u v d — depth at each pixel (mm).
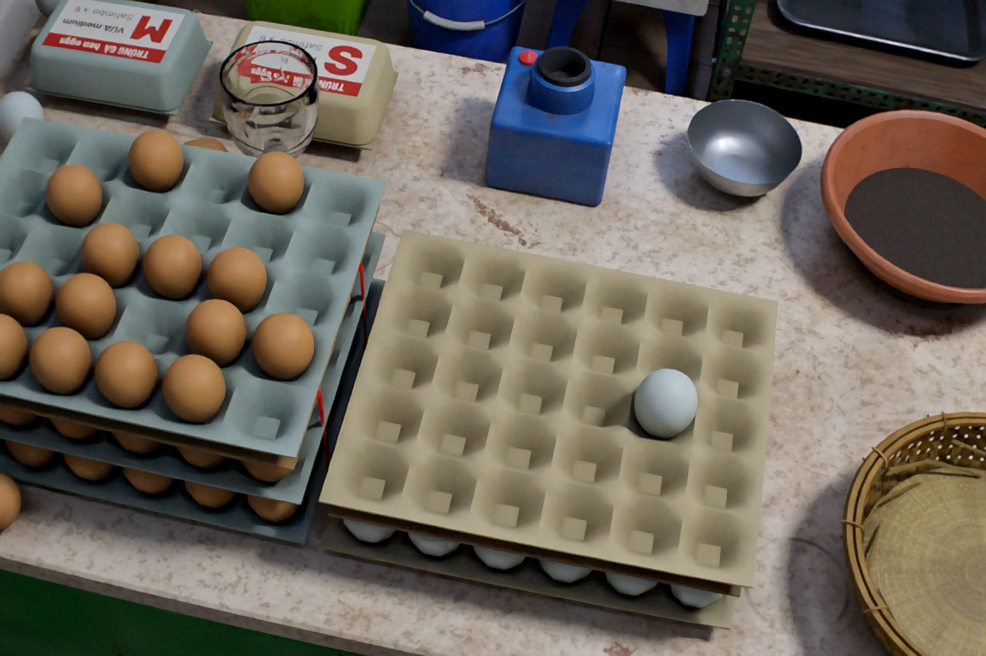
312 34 1253
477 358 1013
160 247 941
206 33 1347
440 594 990
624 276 1065
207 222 1017
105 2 1266
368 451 958
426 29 2457
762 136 1273
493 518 950
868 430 1102
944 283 1179
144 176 1008
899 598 973
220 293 941
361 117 1209
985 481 1041
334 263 1012
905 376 1139
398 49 1348
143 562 989
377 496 955
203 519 989
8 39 1266
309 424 987
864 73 2306
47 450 994
